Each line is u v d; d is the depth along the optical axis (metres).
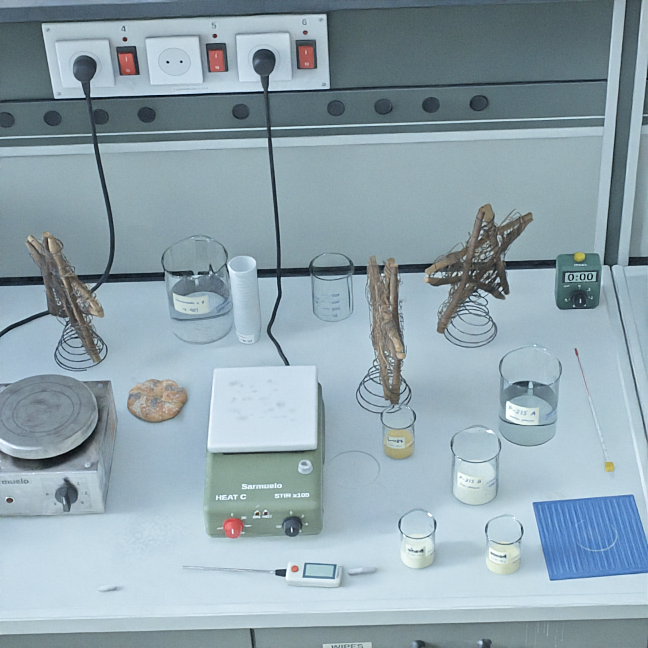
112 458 2.485
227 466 2.367
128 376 2.645
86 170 2.690
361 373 2.626
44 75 2.569
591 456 2.459
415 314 2.733
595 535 2.331
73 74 2.519
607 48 2.534
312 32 2.511
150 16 2.390
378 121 2.623
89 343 2.593
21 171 2.692
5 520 2.411
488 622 2.310
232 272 2.596
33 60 2.552
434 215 2.747
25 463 2.364
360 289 2.791
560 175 2.693
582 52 2.539
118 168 2.687
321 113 2.613
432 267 2.524
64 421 2.379
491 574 2.290
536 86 2.579
